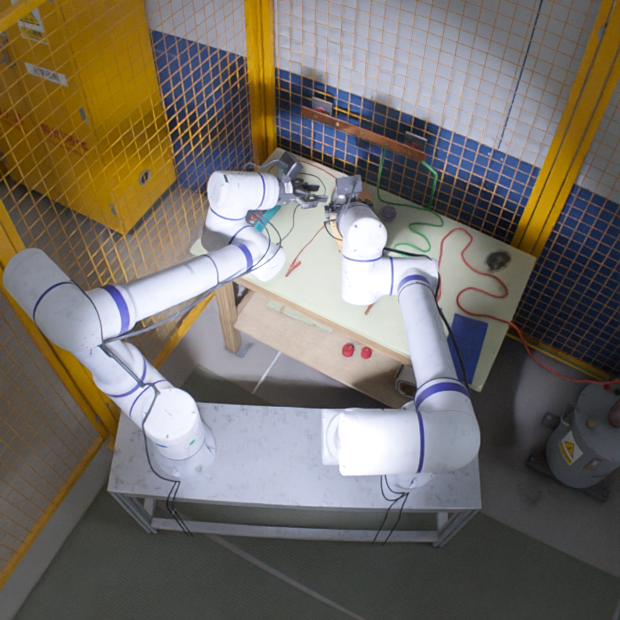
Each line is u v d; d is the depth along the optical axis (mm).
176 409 1710
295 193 1722
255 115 2440
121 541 2343
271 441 1963
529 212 2156
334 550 2352
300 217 2282
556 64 1762
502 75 1901
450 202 2469
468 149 2110
